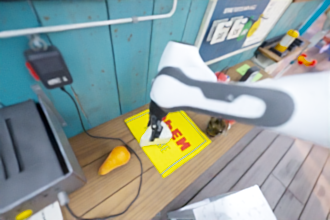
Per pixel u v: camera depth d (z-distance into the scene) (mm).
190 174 570
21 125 319
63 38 319
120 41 405
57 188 290
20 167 279
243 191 748
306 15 1301
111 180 507
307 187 1597
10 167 272
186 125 693
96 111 552
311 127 202
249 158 1668
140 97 660
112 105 583
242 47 909
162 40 496
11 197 249
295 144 1916
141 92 637
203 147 646
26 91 352
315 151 1911
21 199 250
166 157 586
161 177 543
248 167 1601
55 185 279
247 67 1097
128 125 637
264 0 670
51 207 434
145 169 549
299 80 207
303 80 205
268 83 215
